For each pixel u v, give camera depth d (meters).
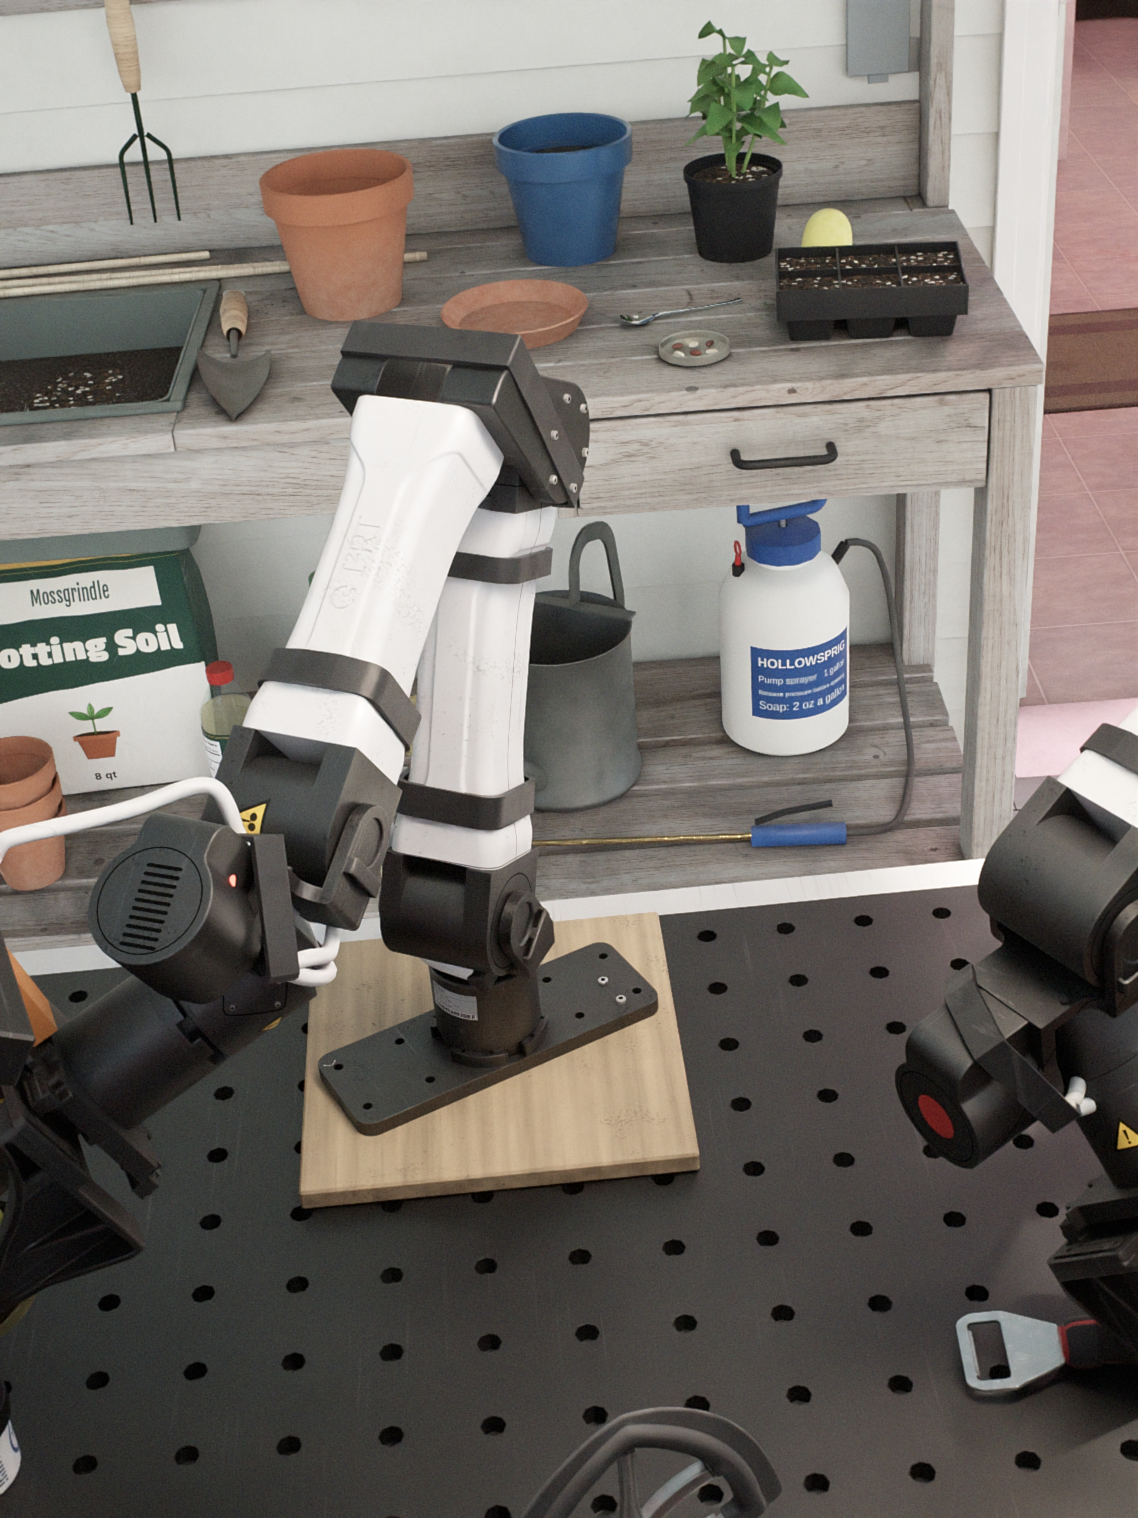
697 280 2.251
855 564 2.737
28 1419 1.033
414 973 1.286
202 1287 1.101
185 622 2.499
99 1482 0.998
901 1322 1.045
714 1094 1.196
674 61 2.377
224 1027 0.913
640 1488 0.973
